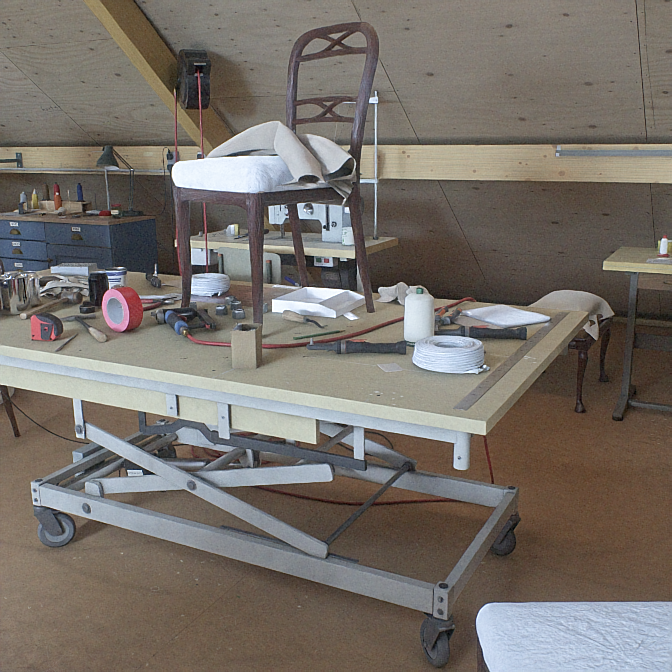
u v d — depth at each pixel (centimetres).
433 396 172.3
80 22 433.4
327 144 221.9
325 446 237.4
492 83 388.4
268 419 189.4
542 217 491.9
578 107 387.7
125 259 517.9
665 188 429.8
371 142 465.6
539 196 470.8
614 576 250.4
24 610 236.1
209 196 226.9
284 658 213.1
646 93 366.0
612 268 366.8
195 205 613.8
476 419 158.1
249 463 260.1
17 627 227.9
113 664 211.4
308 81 427.1
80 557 265.5
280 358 203.0
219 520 289.9
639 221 466.8
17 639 222.5
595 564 257.5
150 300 270.7
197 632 224.7
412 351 208.0
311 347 204.9
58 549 270.8
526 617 147.9
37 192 675.6
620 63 352.9
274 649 216.8
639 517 288.4
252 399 187.9
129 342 220.5
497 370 190.1
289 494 308.9
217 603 238.5
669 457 341.0
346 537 276.6
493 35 358.0
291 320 242.8
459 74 388.9
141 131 528.1
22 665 211.5
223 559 263.2
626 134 396.9
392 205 529.3
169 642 220.4
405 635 222.2
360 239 245.0
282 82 434.4
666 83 356.6
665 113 375.0
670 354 497.8
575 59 358.1
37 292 268.7
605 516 289.5
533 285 583.8
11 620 231.3
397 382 182.3
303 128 471.5
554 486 314.5
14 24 452.3
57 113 536.3
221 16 396.7
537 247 529.1
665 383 440.9
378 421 173.1
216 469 245.8
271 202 216.8
